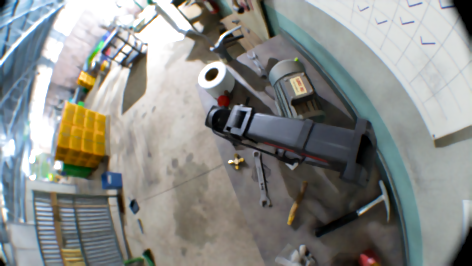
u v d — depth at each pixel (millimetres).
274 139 243
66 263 747
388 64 198
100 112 3895
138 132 2494
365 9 166
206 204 1618
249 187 599
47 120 7069
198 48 2363
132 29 4293
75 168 2654
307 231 457
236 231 1402
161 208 1876
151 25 3953
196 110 2003
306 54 584
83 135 2426
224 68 665
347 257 348
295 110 442
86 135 2502
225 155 678
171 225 1743
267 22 796
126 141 2632
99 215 1832
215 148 1743
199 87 849
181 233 1654
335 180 465
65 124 2045
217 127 385
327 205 454
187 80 2242
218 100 692
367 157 178
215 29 2336
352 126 478
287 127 234
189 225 1638
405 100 194
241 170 631
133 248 1969
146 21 4116
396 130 262
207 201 1623
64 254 813
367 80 314
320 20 355
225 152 682
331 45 393
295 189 523
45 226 824
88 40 5195
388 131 302
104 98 4022
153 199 1976
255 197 578
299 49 619
